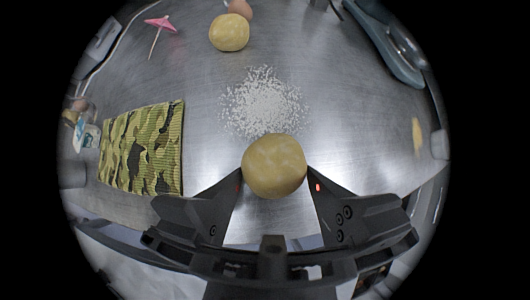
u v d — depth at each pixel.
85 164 0.147
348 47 0.166
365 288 0.572
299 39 0.165
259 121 0.151
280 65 0.159
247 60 0.160
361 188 0.142
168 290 0.155
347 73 0.159
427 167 0.142
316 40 0.166
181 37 0.169
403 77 0.136
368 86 0.157
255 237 0.138
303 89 0.155
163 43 0.169
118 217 0.138
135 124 0.146
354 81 0.158
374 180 0.143
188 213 0.054
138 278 0.154
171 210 0.054
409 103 0.157
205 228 0.067
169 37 0.171
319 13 0.178
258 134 0.150
